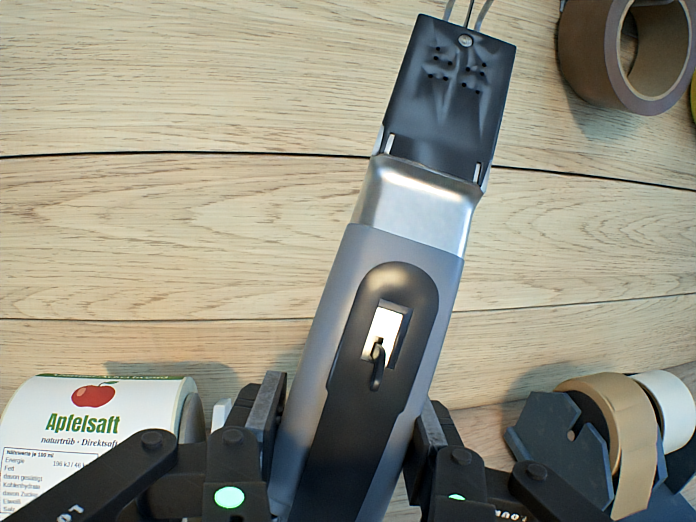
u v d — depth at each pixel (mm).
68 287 286
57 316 295
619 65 227
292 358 357
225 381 356
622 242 373
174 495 81
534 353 420
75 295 290
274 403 111
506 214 330
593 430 282
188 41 228
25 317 289
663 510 290
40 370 315
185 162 263
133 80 232
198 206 279
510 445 383
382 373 91
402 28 248
